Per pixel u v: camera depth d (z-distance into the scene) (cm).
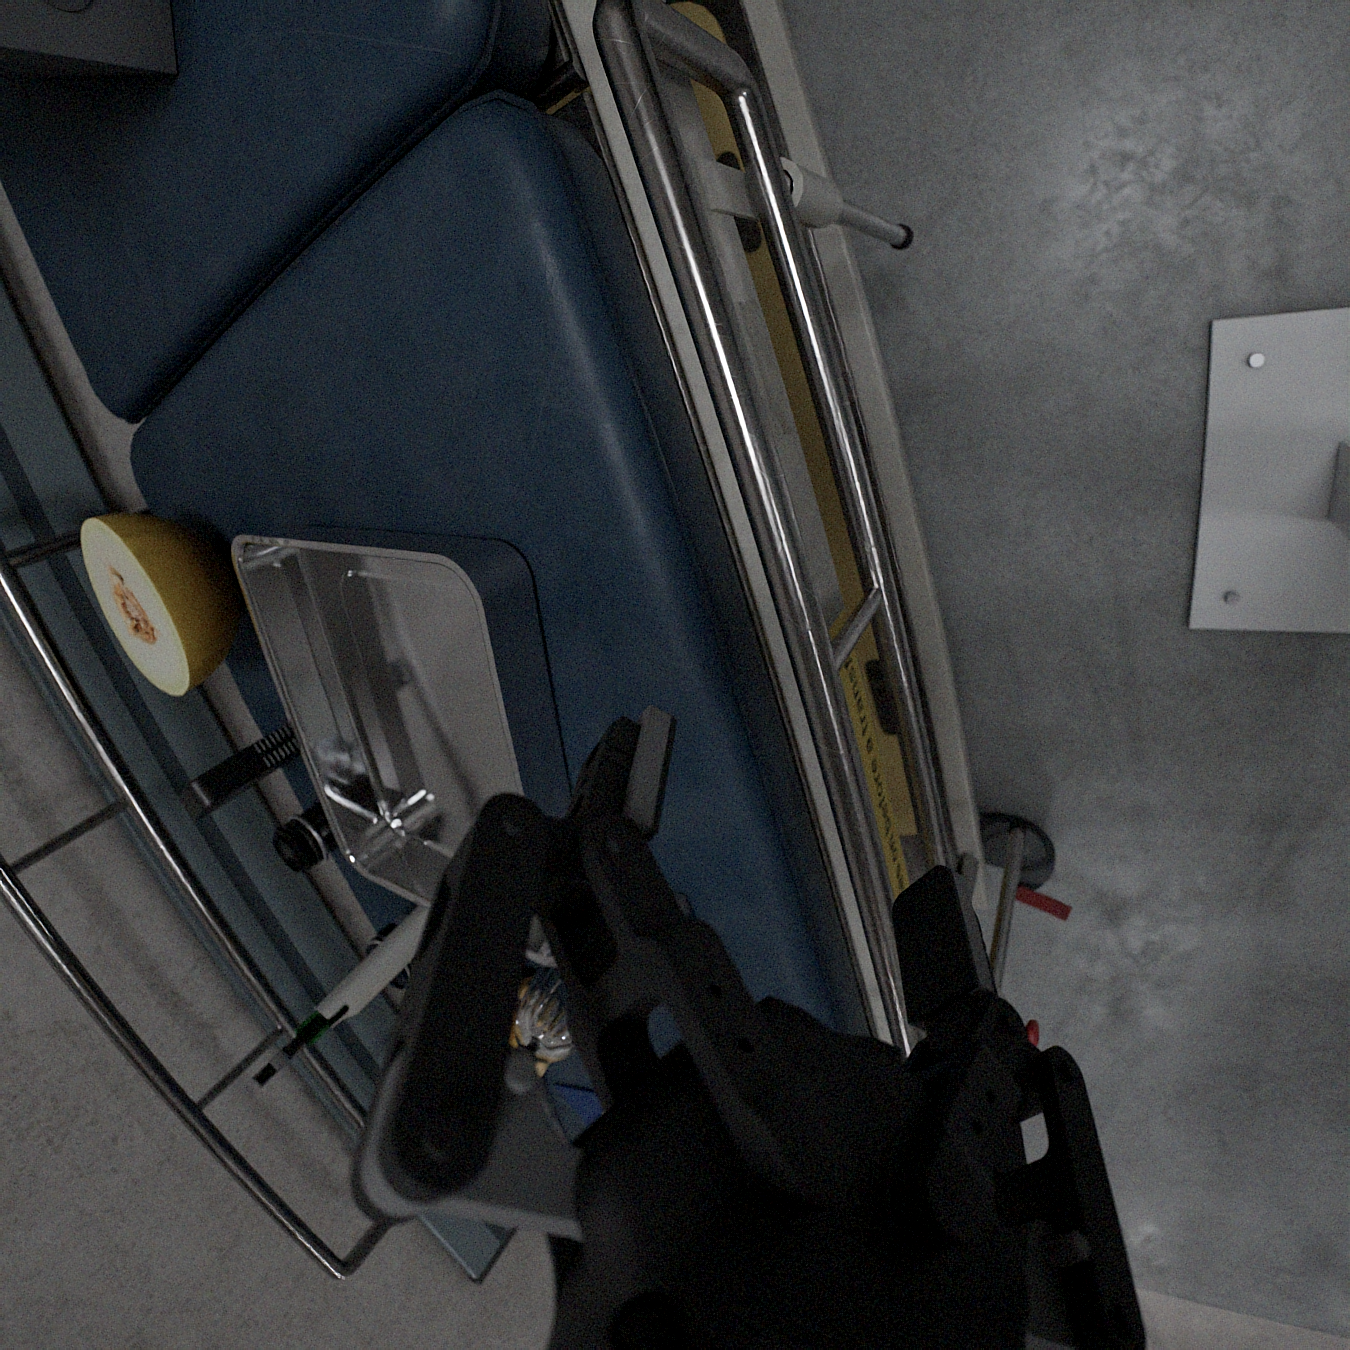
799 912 42.1
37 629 55.0
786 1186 8.2
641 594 35.0
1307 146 60.7
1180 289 72.7
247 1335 69.5
